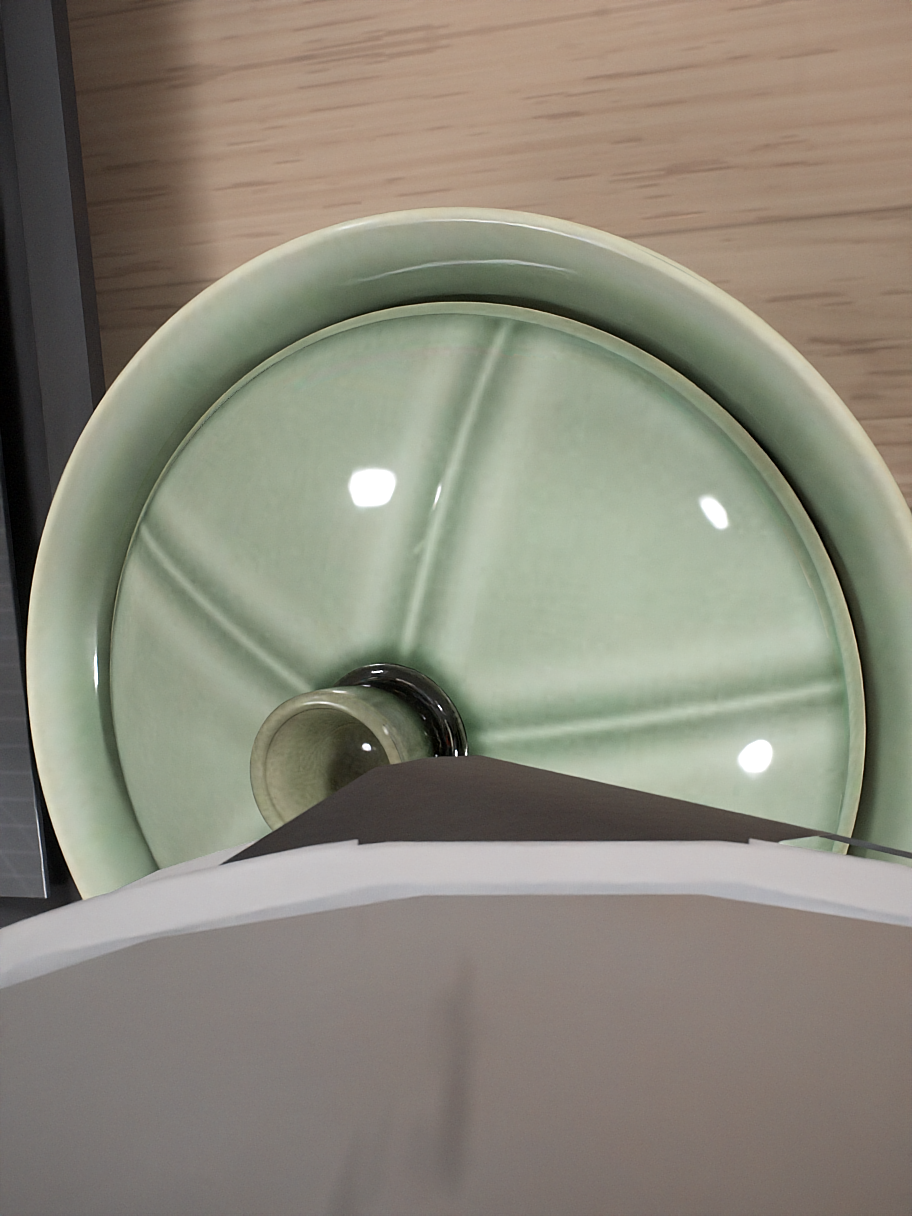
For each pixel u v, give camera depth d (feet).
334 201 0.893
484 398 0.644
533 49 0.845
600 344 0.651
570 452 0.631
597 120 0.838
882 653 0.635
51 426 0.903
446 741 0.627
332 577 0.648
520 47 0.847
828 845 0.643
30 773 0.988
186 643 0.688
